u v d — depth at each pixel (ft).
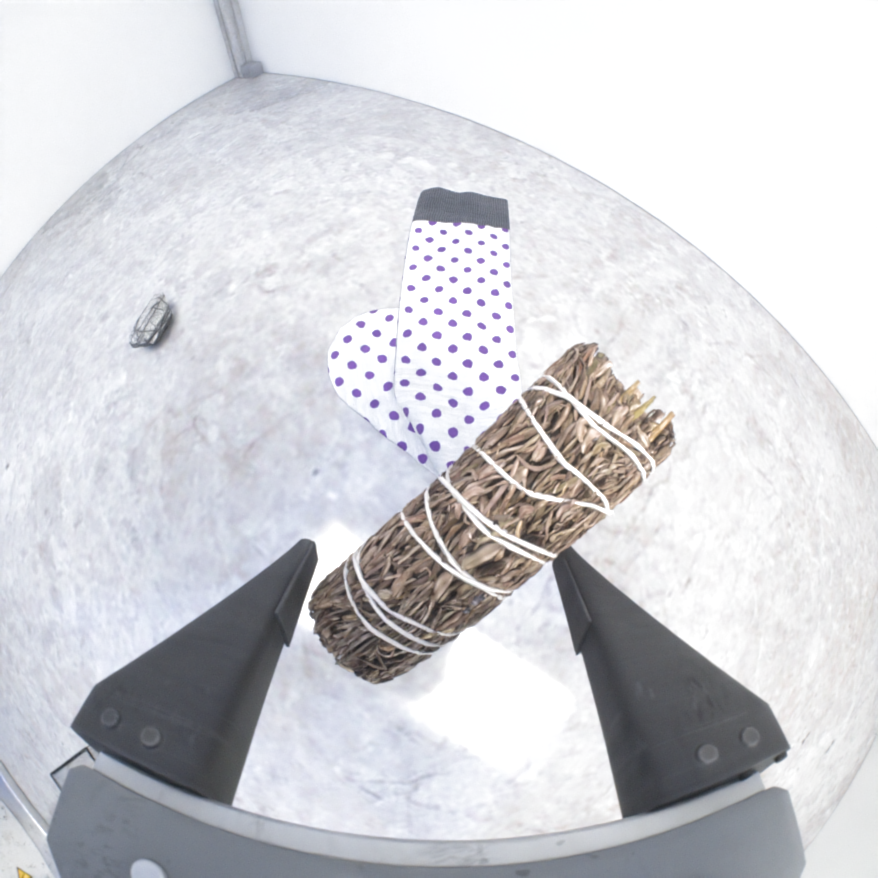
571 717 0.687
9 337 0.914
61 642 0.654
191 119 1.277
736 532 0.805
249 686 0.208
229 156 1.142
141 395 0.857
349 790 0.624
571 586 0.308
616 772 0.171
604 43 0.648
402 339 0.895
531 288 0.968
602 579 0.307
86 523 0.756
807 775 0.555
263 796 0.601
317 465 0.824
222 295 0.942
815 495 0.837
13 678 0.581
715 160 0.757
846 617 0.722
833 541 0.797
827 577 0.765
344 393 0.863
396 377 0.850
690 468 0.848
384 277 0.962
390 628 0.287
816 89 0.328
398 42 0.989
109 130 1.076
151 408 0.848
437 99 1.189
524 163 1.132
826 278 0.732
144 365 0.881
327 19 0.967
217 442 0.830
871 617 0.712
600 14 0.561
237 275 0.962
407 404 0.817
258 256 0.981
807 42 0.231
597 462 0.270
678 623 0.745
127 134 1.189
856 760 0.521
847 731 0.584
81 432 0.822
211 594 0.737
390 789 0.630
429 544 0.292
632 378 0.907
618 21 0.553
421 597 0.284
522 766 0.653
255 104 1.280
